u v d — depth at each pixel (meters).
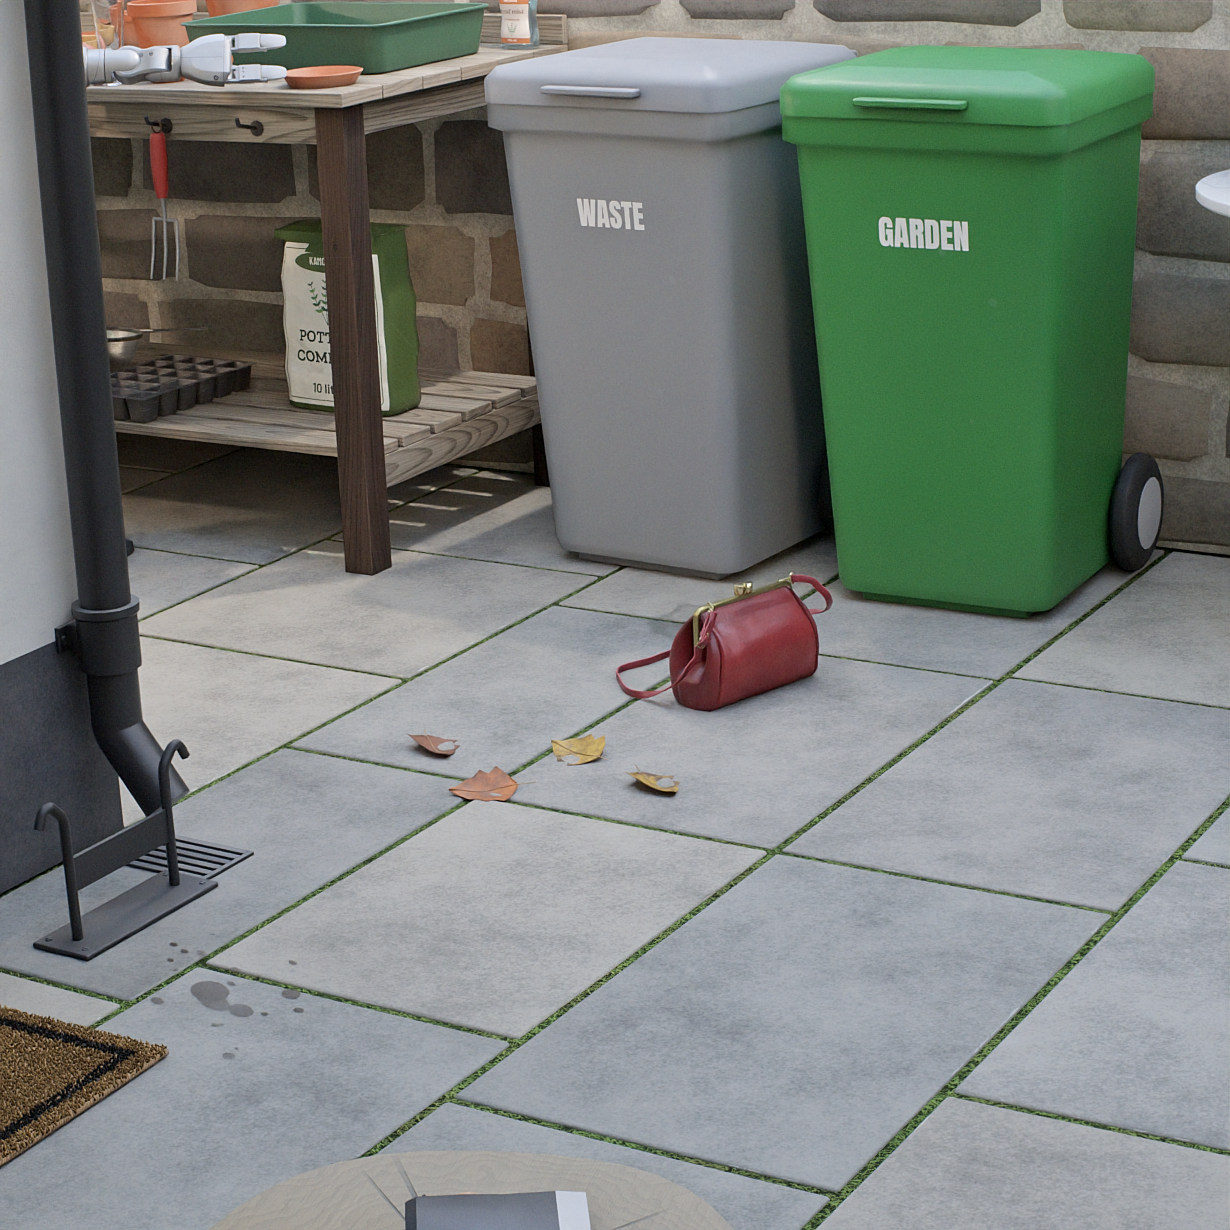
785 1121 2.893
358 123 4.631
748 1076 2.995
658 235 4.520
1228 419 4.681
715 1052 3.053
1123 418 4.610
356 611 4.649
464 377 5.308
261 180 5.590
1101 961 3.228
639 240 4.544
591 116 4.490
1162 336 4.688
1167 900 3.385
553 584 4.749
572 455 4.782
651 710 4.124
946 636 4.395
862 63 4.337
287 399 5.198
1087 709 4.047
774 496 4.749
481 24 5.004
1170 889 3.416
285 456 5.674
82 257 3.418
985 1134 2.845
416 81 4.724
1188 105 4.544
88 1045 3.101
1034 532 4.373
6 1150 2.871
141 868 3.616
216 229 5.688
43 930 3.439
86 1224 2.738
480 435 5.094
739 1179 2.780
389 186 5.430
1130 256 4.510
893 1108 2.909
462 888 3.519
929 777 3.817
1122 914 3.362
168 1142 2.899
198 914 3.471
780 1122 2.892
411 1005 3.198
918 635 4.406
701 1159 2.830
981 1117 2.880
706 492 4.650
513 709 4.153
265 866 3.612
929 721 4.029
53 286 3.434
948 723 4.029
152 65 4.555
